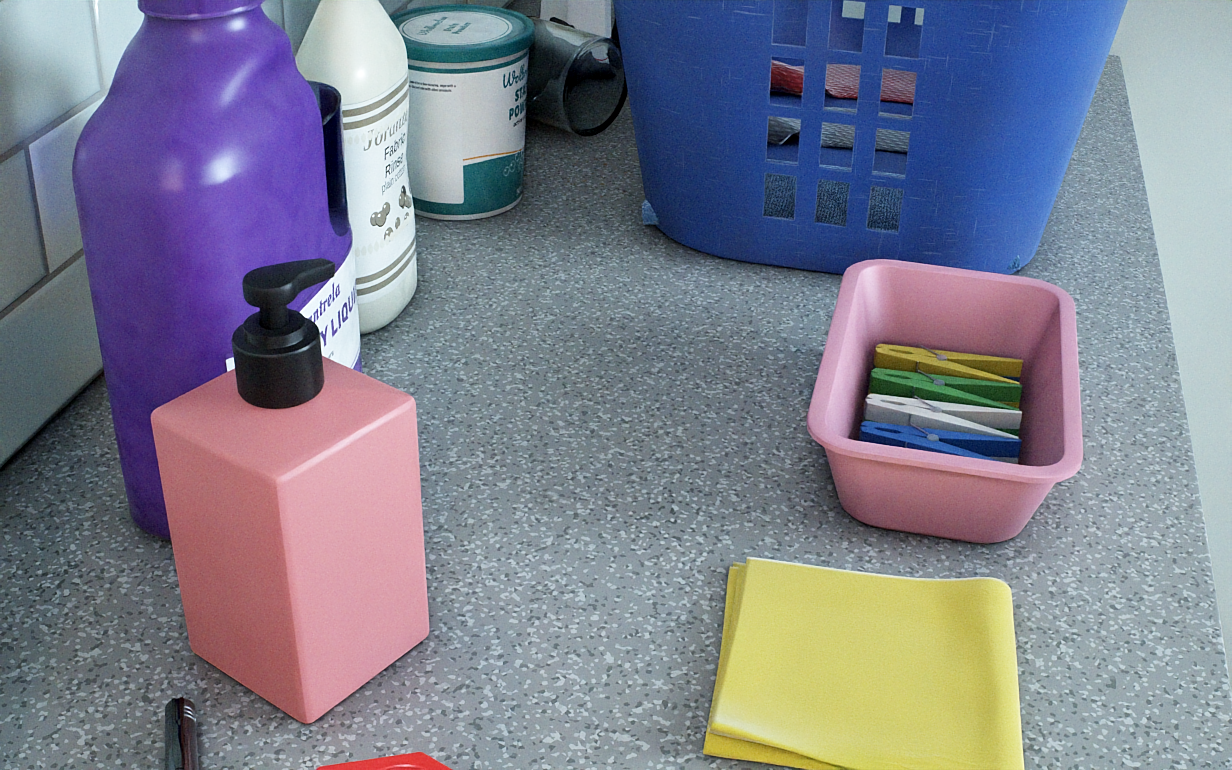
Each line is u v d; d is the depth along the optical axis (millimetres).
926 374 810
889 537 722
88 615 651
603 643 648
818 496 751
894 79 1300
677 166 961
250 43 633
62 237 768
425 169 1013
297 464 541
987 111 874
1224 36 1407
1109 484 766
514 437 792
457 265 971
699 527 725
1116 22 874
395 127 850
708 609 671
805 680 622
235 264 631
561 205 1060
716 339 892
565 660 638
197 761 566
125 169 600
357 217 846
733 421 812
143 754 578
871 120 895
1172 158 1480
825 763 583
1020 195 923
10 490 734
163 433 567
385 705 609
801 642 643
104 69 784
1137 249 1024
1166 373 871
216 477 555
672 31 896
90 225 617
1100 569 702
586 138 1176
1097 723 609
